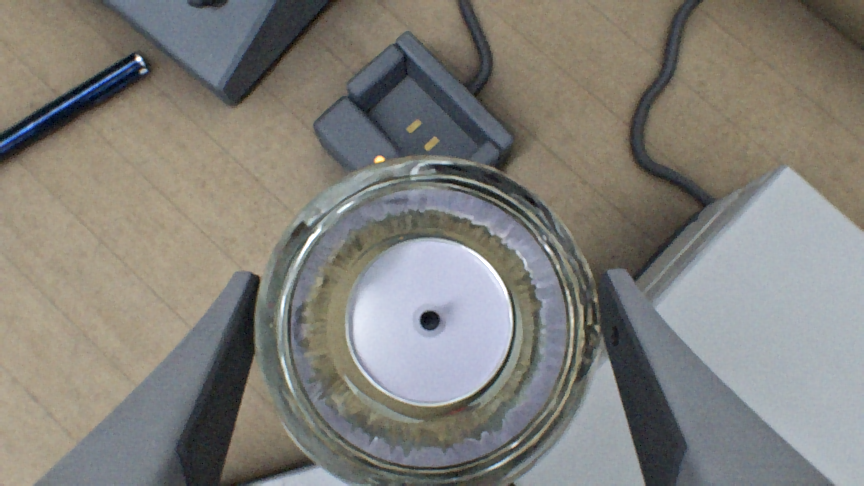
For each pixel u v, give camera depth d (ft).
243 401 1.487
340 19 1.620
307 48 1.609
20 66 1.599
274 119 1.583
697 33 1.619
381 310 0.553
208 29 1.450
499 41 1.614
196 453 0.335
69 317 1.512
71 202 1.551
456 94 1.418
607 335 0.444
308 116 1.584
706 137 1.581
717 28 1.621
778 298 1.104
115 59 1.603
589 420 1.074
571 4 1.629
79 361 1.498
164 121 1.581
